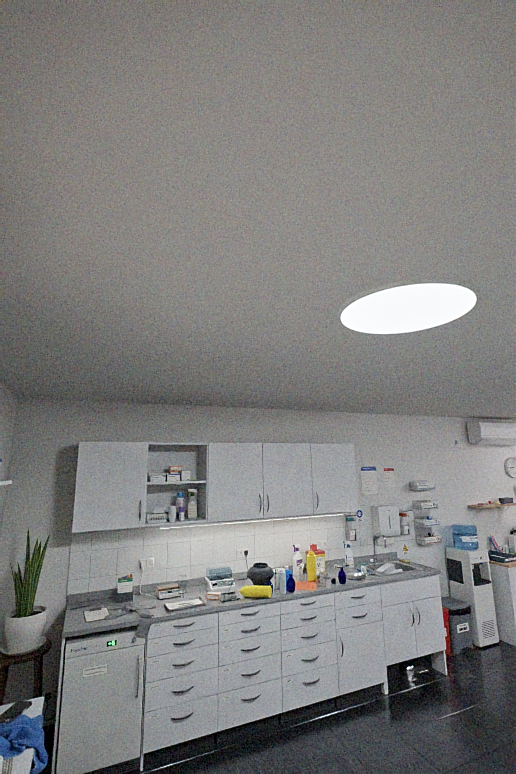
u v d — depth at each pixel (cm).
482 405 400.9
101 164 74.7
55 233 96.2
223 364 222.1
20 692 275.9
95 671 247.5
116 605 289.2
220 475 330.3
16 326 157.8
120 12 49.9
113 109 63.3
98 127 66.6
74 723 238.2
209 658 276.2
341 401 359.4
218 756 260.2
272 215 90.8
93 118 64.9
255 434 386.0
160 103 62.4
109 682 249.4
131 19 50.7
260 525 369.0
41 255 106.0
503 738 272.3
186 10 49.8
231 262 111.4
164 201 85.4
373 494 428.0
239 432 379.6
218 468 330.8
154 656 262.9
